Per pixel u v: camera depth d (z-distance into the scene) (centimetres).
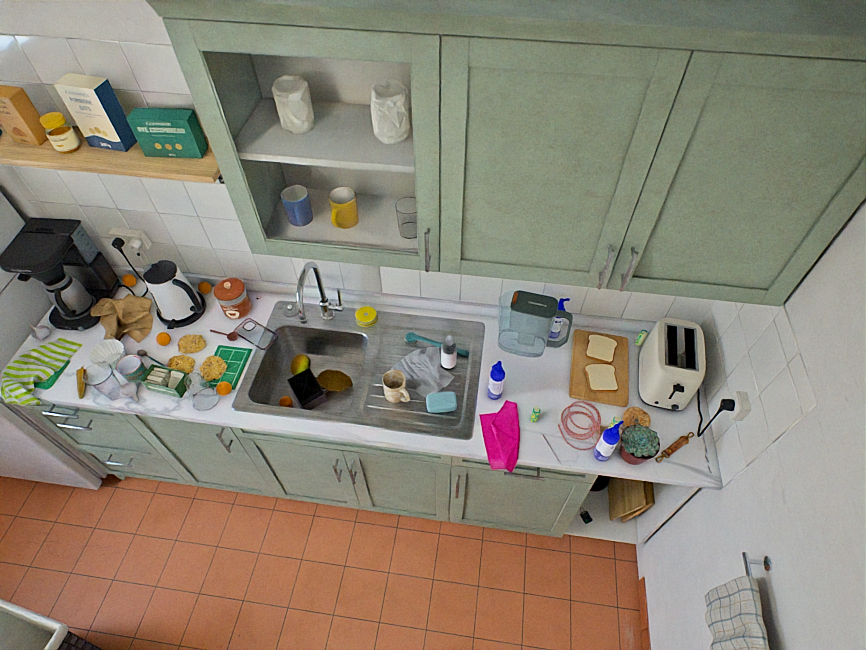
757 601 131.5
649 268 140.2
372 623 224.4
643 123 108.6
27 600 230.1
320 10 98.1
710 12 95.5
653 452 162.6
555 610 227.3
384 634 221.9
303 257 154.4
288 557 240.6
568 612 226.8
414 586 233.2
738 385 163.1
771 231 125.7
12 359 195.9
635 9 96.3
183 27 106.3
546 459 171.6
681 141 110.5
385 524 249.5
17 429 206.7
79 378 187.5
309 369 200.0
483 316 207.9
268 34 105.1
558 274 145.4
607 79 103.5
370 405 184.1
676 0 98.7
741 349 163.8
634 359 195.3
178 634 222.1
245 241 196.4
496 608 227.8
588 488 188.5
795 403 132.9
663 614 203.0
